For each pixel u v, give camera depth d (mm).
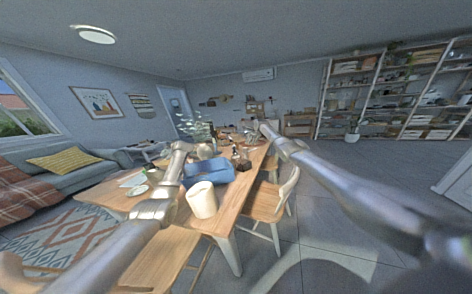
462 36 2287
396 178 1606
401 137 2923
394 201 195
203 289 736
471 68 2196
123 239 259
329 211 1195
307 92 3370
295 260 841
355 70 2798
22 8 1134
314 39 2070
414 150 2376
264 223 1120
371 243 909
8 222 1172
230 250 574
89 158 1792
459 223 152
